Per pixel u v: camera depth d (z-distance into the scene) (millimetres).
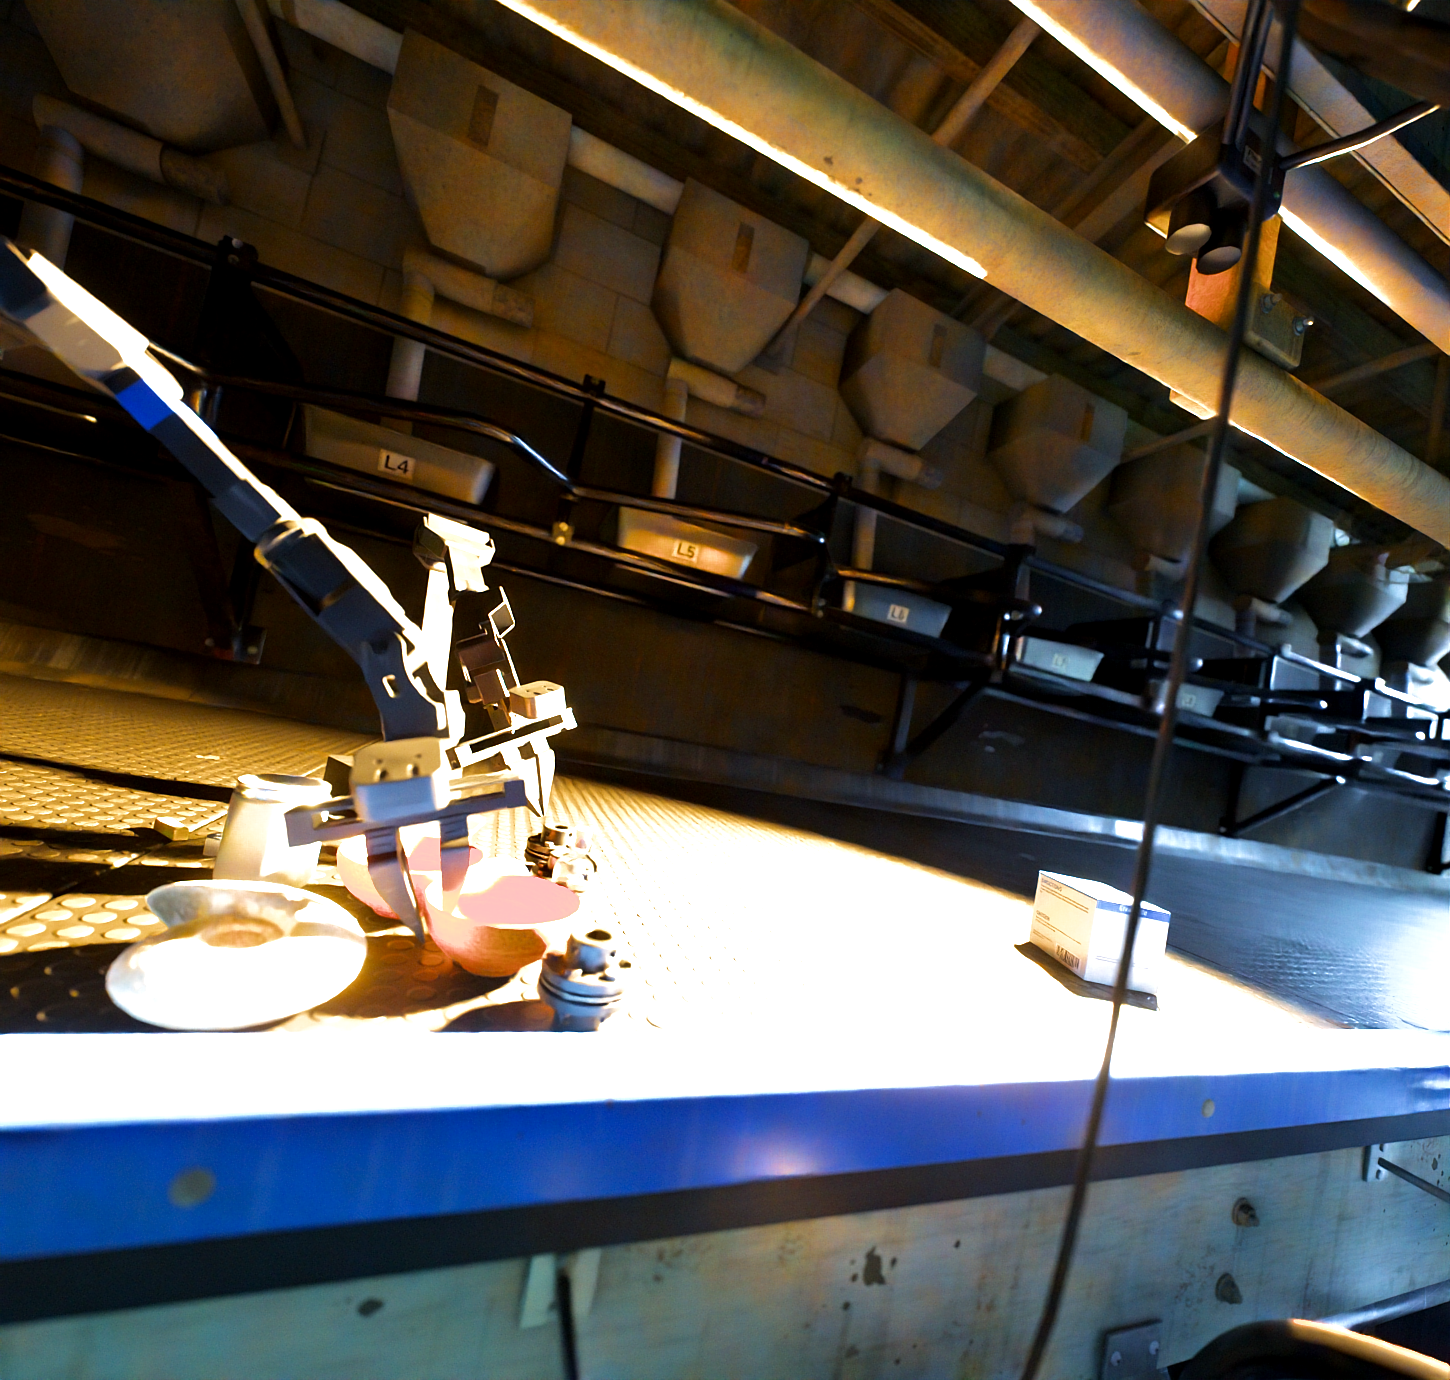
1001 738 2653
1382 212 1937
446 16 1718
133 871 500
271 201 1665
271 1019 327
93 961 366
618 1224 288
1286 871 3267
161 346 1129
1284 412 637
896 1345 363
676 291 1803
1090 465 2366
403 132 1491
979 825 2440
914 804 2424
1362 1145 524
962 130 1841
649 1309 306
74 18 1291
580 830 538
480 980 434
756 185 2124
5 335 398
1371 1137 529
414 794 329
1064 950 747
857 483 2358
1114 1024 246
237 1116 224
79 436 1393
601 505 2007
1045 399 2278
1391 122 470
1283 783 3403
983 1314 387
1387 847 3814
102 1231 209
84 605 1546
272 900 388
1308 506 3254
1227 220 536
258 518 386
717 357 1875
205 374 1199
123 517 1570
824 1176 329
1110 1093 390
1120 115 1765
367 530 1646
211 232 1620
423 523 850
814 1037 357
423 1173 245
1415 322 686
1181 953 931
